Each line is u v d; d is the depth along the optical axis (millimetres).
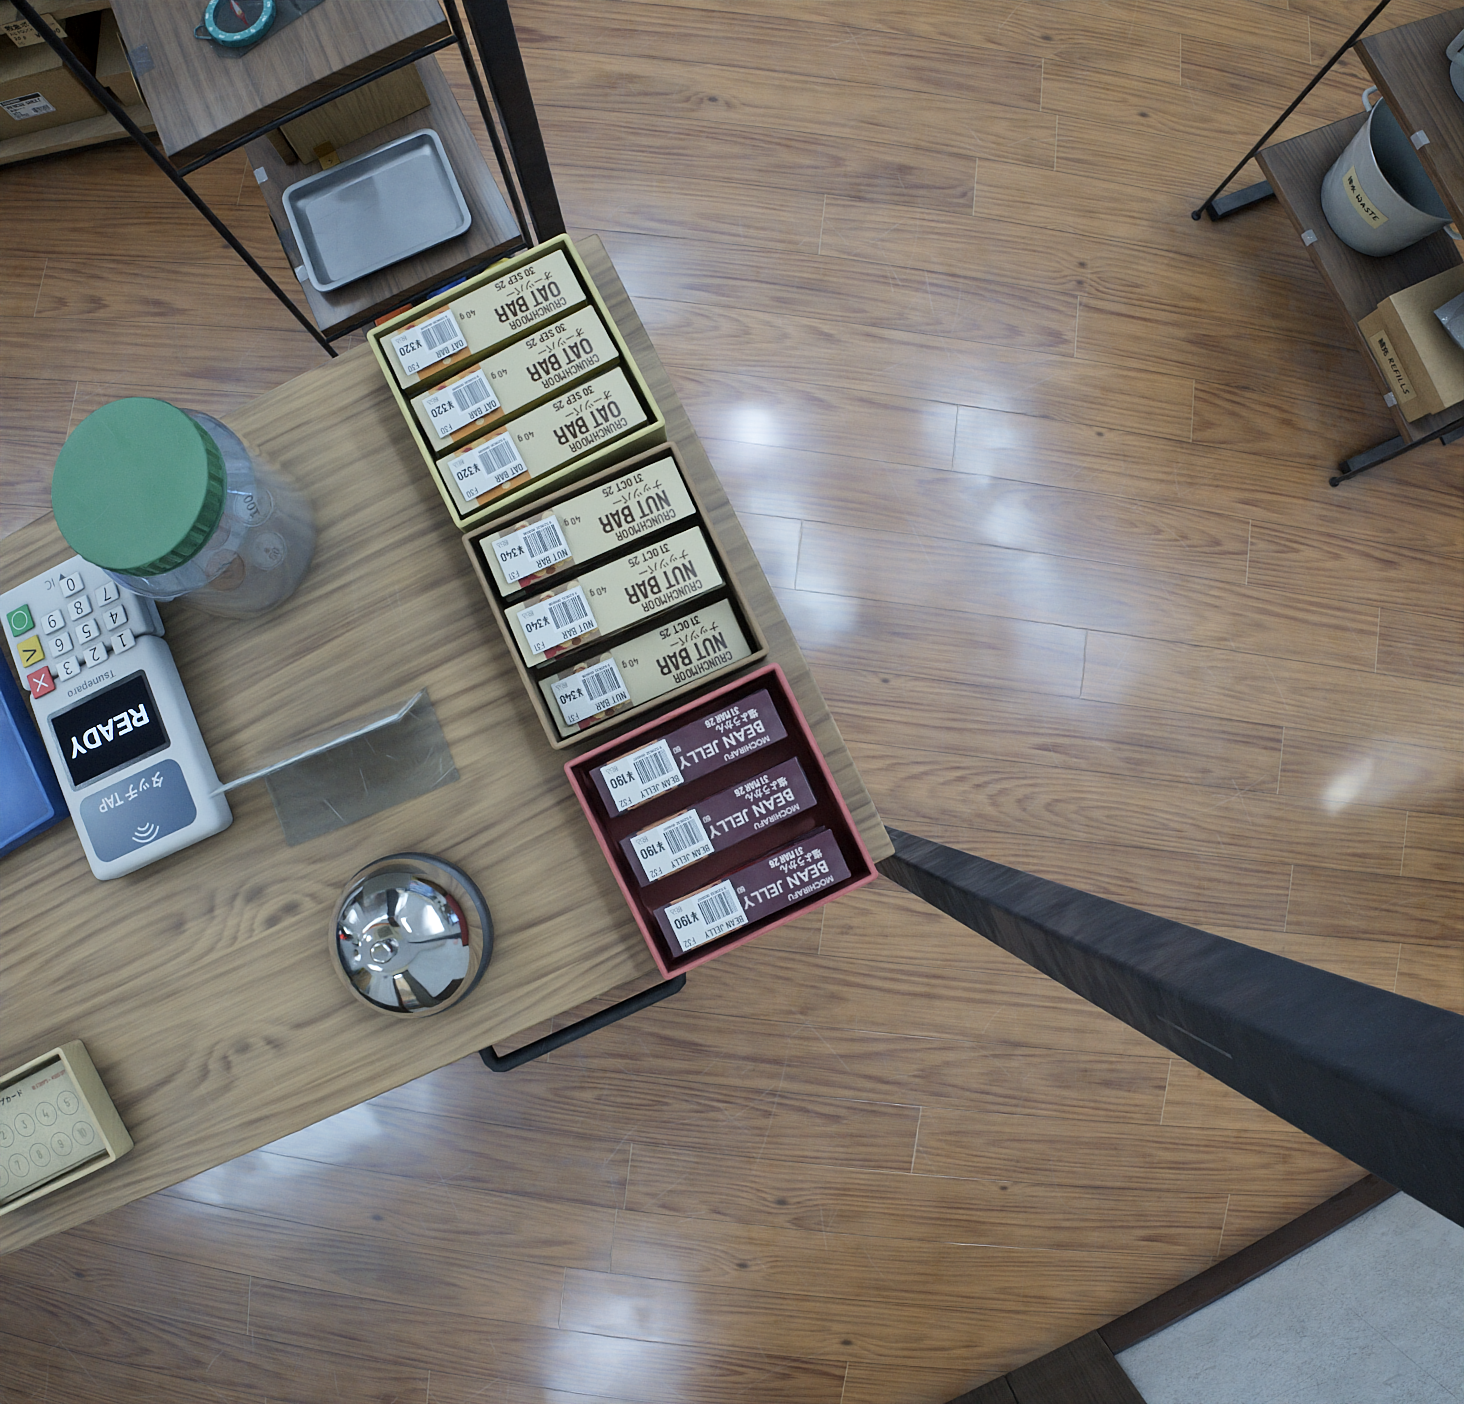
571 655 537
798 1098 1472
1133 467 1505
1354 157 1209
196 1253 1462
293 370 1509
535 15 1530
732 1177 1468
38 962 541
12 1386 1453
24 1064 539
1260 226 1519
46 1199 536
